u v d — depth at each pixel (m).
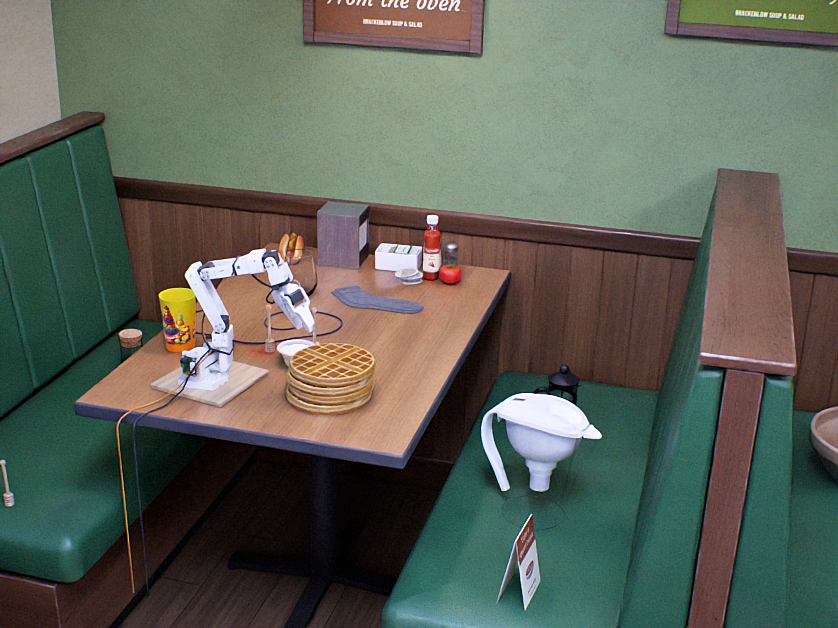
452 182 2.984
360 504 3.279
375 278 2.926
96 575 2.493
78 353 3.059
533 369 3.121
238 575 2.946
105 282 3.189
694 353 1.907
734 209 2.441
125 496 2.490
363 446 2.111
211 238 3.244
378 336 2.583
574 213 2.925
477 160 2.943
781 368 1.711
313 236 3.152
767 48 2.641
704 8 2.641
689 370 1.922
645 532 1.952
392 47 2.870
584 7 2.721
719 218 2.378
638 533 2.157
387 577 2.954
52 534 2.317
